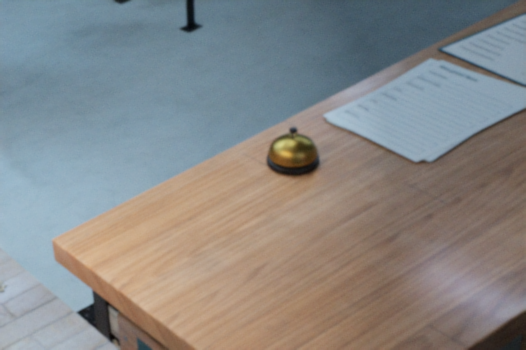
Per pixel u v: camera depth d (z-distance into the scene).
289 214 1.631
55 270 3.113
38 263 3.153
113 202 3.369
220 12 4.437
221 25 4.332
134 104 3.882
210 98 3.842
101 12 4.603
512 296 1.413
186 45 4.225
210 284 1.516
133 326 1.627
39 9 4.722
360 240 1.554
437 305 1.417
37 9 4.725
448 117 1.791
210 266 1.550
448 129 1.760
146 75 4.059
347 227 1.584
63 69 4.197
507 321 1.375
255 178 1.725
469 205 1.589
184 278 1.535
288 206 1.649
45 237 3.259
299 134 1.726
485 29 2.035
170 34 4.328
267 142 1.812
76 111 3.898
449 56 1.974
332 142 1.784
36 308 1.612
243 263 1.546
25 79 4.170
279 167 1.721
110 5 4.652
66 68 4.201
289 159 1.704
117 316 1.657
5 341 1.558
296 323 1.424
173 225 1.648
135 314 1.521
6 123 3.894
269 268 1.528
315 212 1.626
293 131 1.707
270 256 1.551
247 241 1.588
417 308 1.417
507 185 1.618
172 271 1.553
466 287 1.439
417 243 1.531
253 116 3.695
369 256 1.521
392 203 1.619
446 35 3.995
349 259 1.521
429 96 1.856
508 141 1.716
